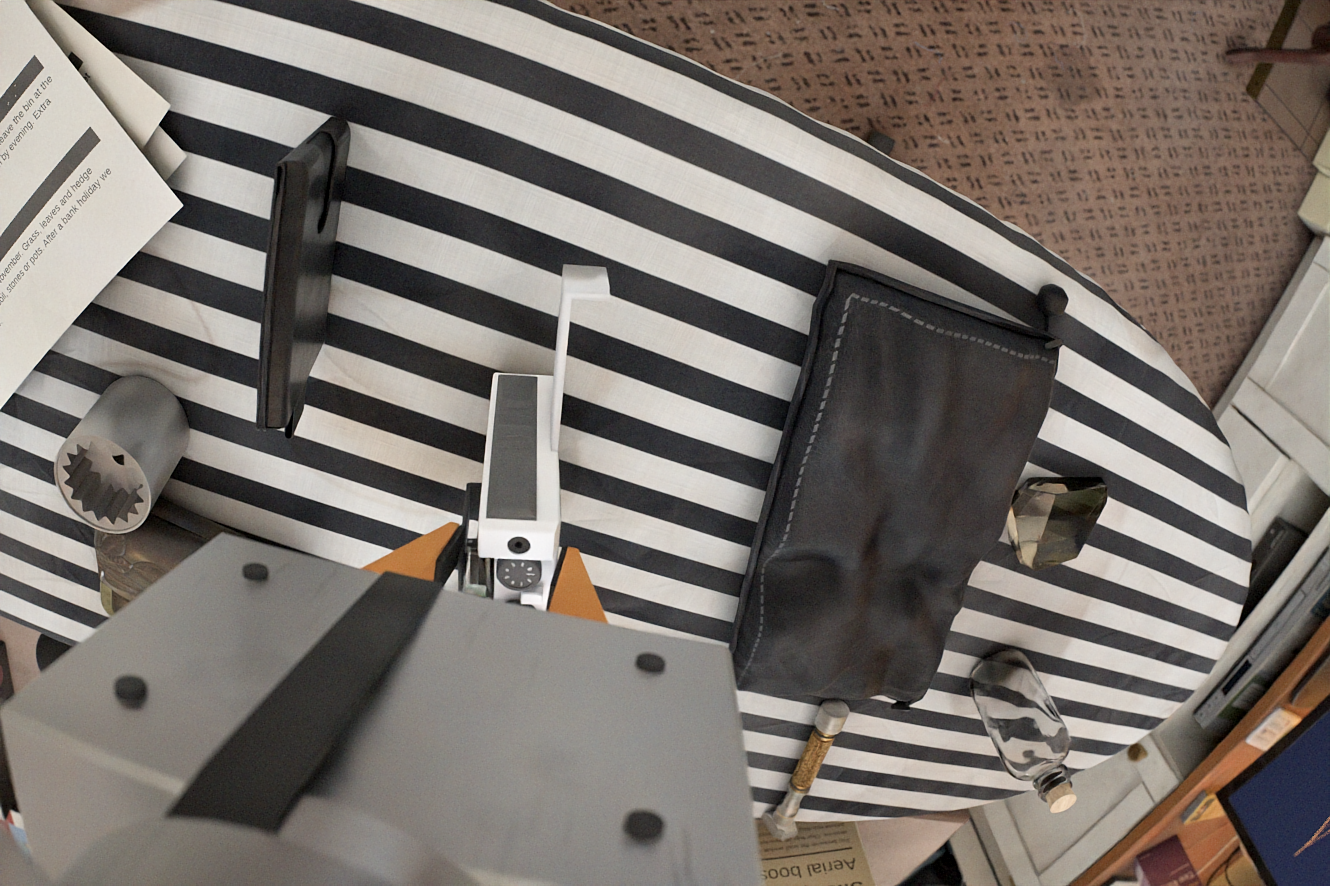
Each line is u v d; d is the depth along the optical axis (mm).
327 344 331
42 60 243
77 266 288
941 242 335
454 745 134
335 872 83
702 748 149
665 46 998
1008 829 1421
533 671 164
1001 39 1018
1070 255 1191
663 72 295
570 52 286
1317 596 1042
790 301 343
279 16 264
